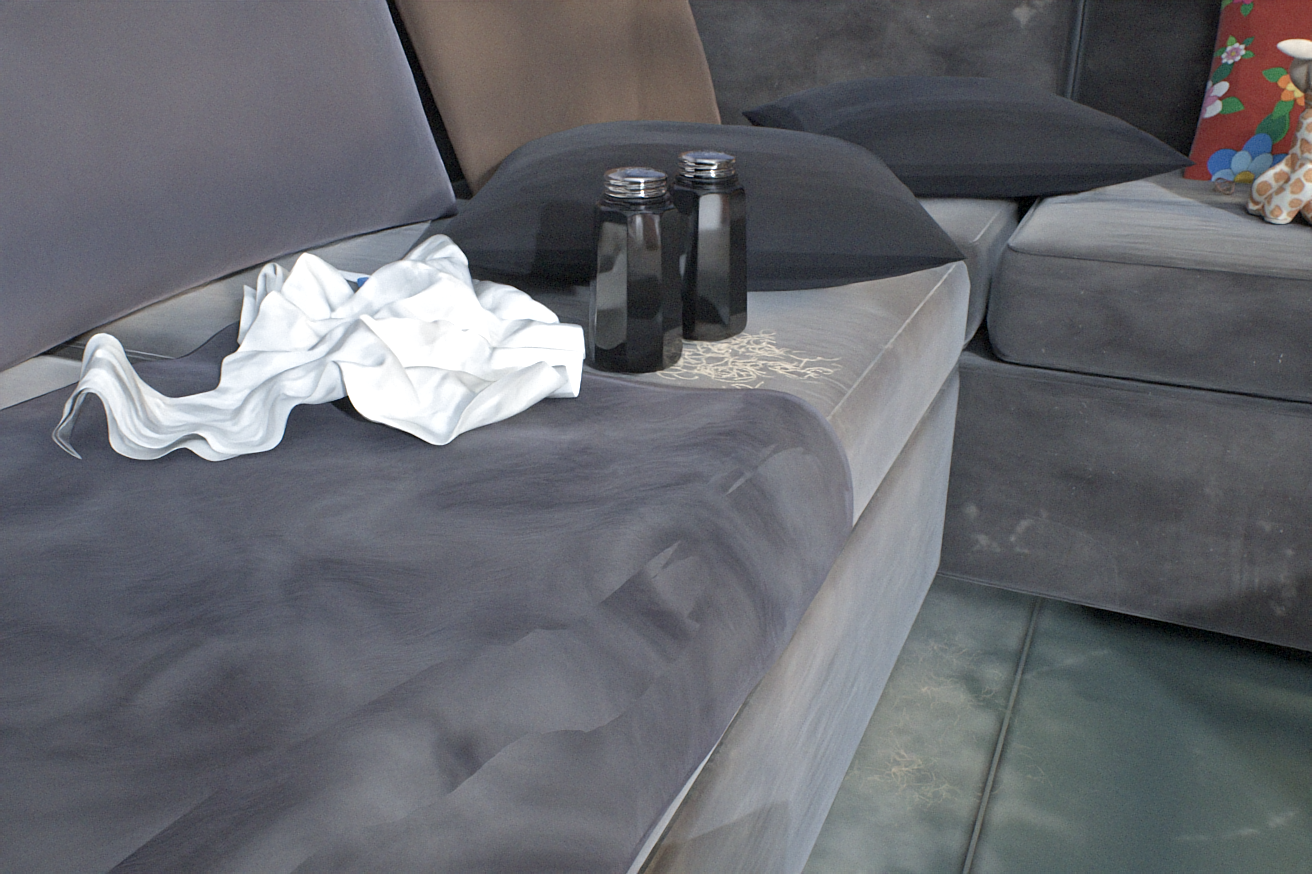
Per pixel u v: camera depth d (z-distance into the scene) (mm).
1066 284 1134
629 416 692
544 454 638
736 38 1817
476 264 896
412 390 658
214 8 893
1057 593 1256
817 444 677
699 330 823
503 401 655
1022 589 1273
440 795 389
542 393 673
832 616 826
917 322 947
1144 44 1602
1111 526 1206
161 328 870
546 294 945
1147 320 1116
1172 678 1221
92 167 800
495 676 438
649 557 525
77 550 537
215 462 627
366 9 1053
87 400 711
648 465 615
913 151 1233
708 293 815
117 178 816
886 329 898
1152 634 1298
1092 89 1654
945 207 1289
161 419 657
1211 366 1109
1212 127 1412
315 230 999
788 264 887
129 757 402
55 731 415
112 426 612
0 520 564
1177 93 1603
